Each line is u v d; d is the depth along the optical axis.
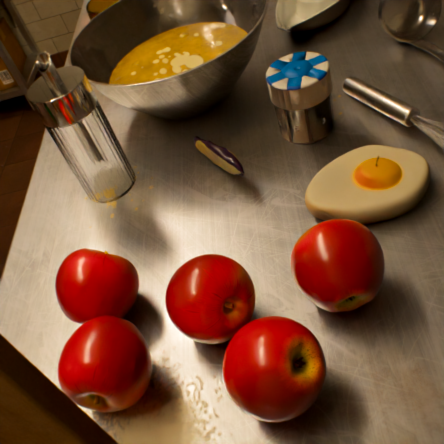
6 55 2.373
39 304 0.536
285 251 0.502
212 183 0.592
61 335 0.502
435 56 0.619
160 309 0.493
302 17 0.773
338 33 0.733
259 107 0.665
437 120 0.569
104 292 0.450
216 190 0.583
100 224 0.593
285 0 0.785
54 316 0.520
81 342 0.397
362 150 0.533
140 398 0.436
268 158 0.596
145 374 0.407
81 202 0.628
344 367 0.411
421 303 0.431
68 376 0.391
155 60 0.709
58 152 0.711
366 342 0.420
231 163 0.551
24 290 0.554
